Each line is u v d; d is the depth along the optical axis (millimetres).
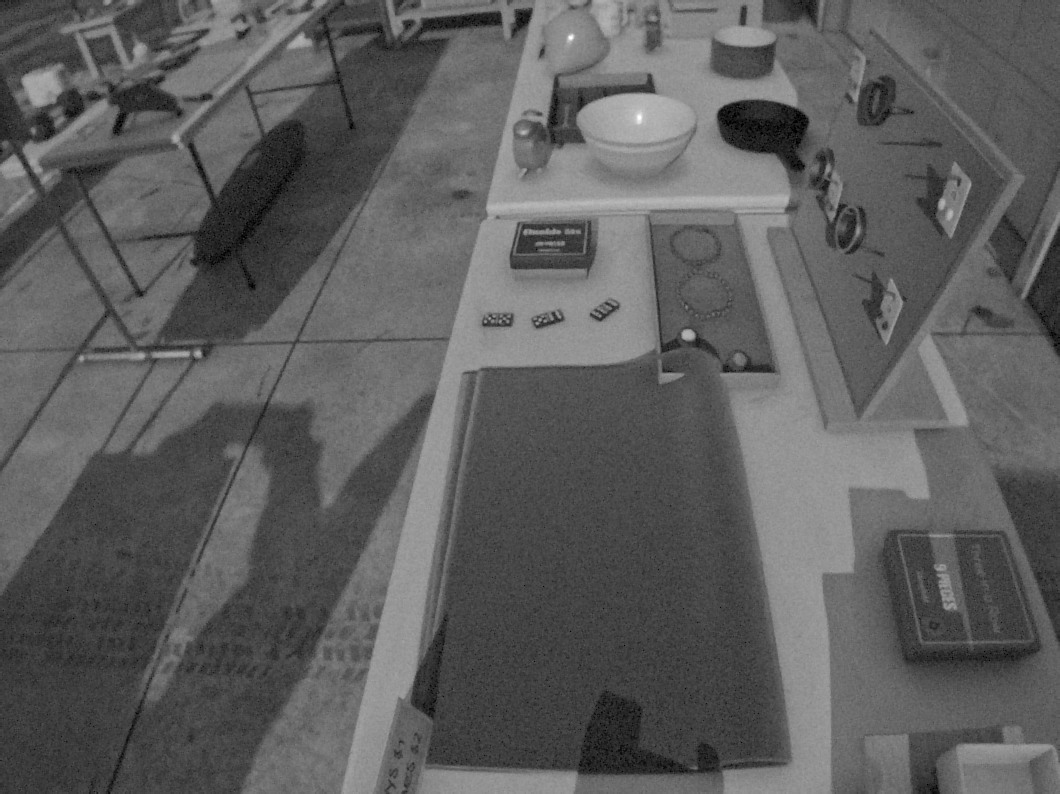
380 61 4292
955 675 604
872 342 812
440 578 747
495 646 682
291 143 3167
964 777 375
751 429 861
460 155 3115
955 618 608
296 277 2523
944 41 2738
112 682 1414
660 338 991
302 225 2804
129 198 3254
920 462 793
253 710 1358
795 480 798
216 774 1258
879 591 681
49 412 2118
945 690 595
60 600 1582
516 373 969
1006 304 2046
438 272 2445
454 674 664
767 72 1683
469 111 3490
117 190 3353
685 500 782
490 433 893
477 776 594
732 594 671
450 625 704
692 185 1311
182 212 3045
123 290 2613
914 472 784
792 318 1006
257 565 1627
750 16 1897
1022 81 2176
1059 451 1613
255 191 2834
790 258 1084
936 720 576
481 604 719
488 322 1053
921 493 762
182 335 2342
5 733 1322
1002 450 1641
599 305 1069
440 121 3433
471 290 1129
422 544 787
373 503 1737
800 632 662
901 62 792
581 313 1059
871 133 863
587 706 628
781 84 1656
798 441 839
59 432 2041
